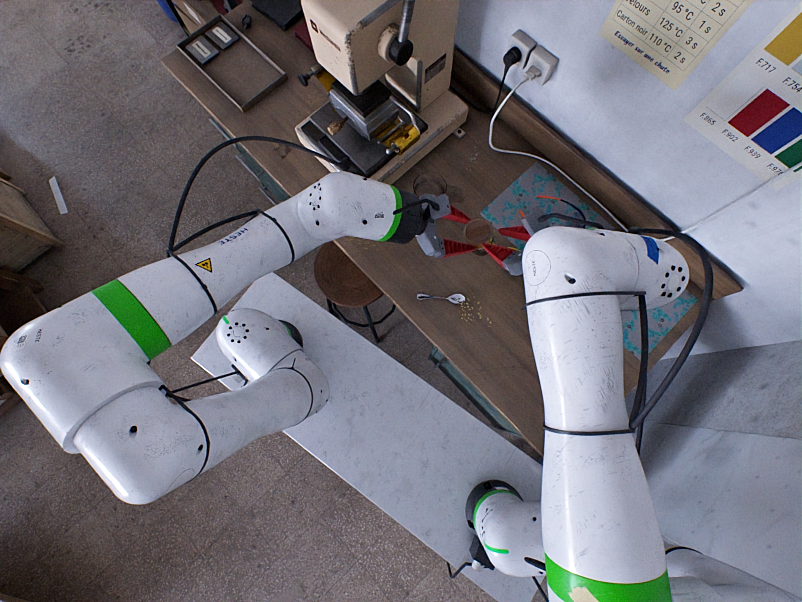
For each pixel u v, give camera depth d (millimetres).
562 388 428
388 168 1112
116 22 2412
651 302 493
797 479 706
